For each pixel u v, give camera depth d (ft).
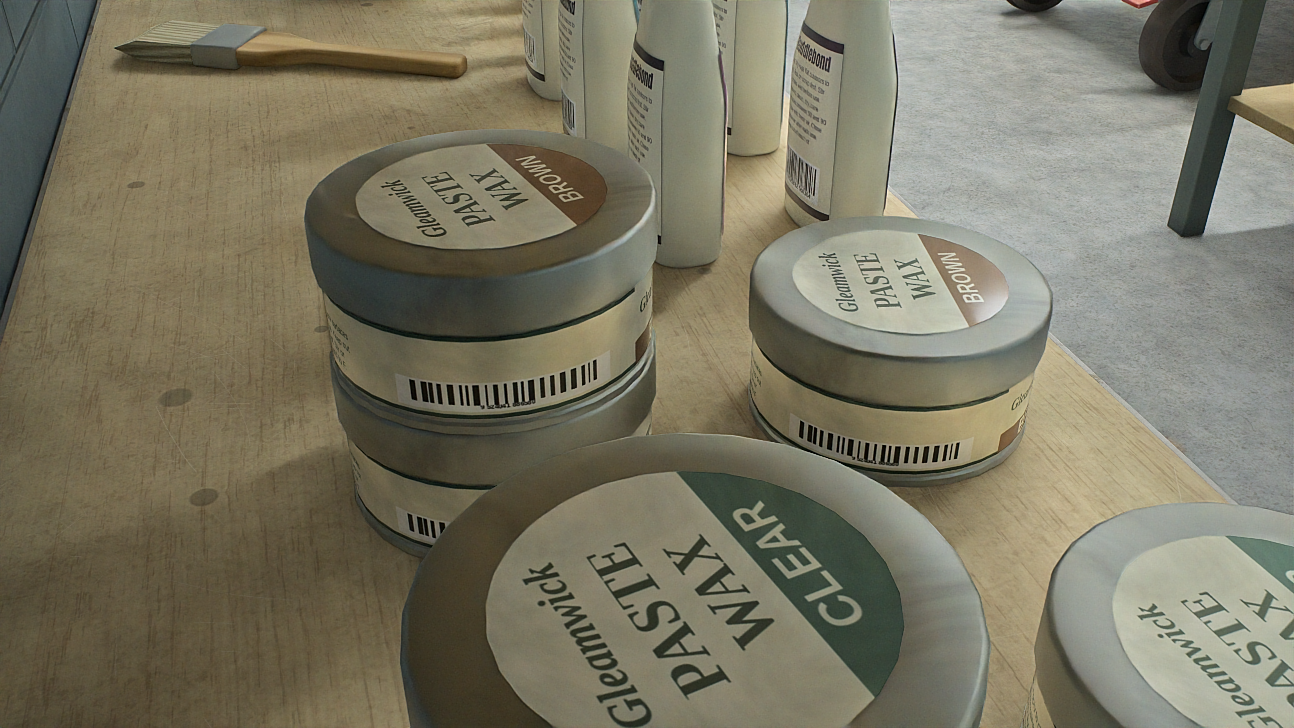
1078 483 1.513
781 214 2.155
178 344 1.789
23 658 1.268
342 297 1.243
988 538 1.426
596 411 1.319
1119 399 1.671
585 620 0.782
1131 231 6.114
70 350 1.775
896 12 9.210
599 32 2.149
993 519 1.455
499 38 2.983
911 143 7.070
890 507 0.879
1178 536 1.141
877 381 1.426
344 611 1.326
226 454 1.564
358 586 1.359
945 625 0.780
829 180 1.990
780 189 2.243
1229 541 1.133
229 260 2.010
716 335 1.810
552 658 0.755
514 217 1.277
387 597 1.344
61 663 1.262
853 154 1.954
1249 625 1.042
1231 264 5.819
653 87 1.844
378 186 1.342
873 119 1.928
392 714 1.205
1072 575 1.096
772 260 1.603
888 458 1.487
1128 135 7.170
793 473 0.912
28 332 1.818
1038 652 1.083
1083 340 5.238
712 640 0.767
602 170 1.381
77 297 1.906
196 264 1.998
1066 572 1.099
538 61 2.591
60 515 1.462
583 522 0.864
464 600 0.799
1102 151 6.969
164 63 2.829
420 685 0.738
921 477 1.502
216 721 1.198
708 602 0.796
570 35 2.189
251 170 2.316
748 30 2.232
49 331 1.820
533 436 1.289
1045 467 1.540
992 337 1.440
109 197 2.215
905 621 0.783
